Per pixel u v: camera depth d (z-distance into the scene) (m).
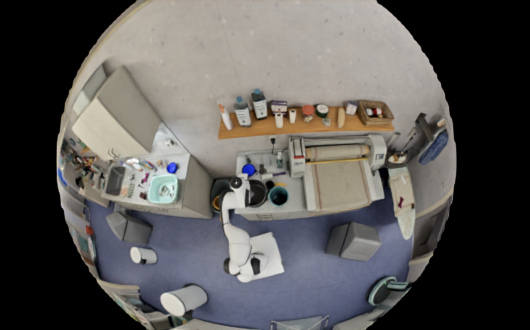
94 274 1.081
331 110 1.076
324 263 1.724
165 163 1.667
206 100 1.067
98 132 0.750
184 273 1.862
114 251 2.031
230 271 0.740
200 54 0.741
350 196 1.246
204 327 1.150
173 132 1.369
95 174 1.908
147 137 1.026
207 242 2.077
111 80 0.582
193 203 1.675
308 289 1.580
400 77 0.699
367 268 1.519
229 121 1.045
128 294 1.232
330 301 1.405
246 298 1.626
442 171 0.889
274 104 1.019
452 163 0.562
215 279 1.802
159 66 0.758
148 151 1.039
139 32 0.485
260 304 1.559
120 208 2.392
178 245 2.085
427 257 0.664
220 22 0.574
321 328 1.139
